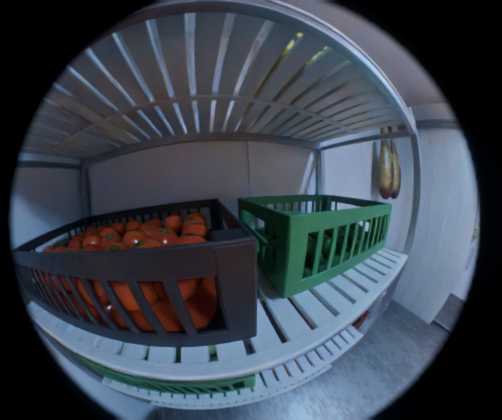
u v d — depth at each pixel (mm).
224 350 122
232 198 561
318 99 224
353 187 746
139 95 150
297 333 139
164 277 88
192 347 122
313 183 648
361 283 200
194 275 94
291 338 133
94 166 352
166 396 150
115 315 116
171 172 474
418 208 187
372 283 188
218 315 169
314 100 237
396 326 537
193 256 90
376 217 233
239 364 103
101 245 196
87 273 66
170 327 126
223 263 97
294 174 609
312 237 294
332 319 146
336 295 191
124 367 59
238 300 109
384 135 249
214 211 449
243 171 547
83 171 310
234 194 560
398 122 165
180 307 98
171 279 90
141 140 371
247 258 101
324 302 191
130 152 384
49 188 143
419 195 179
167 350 109
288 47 99
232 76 165
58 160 164
